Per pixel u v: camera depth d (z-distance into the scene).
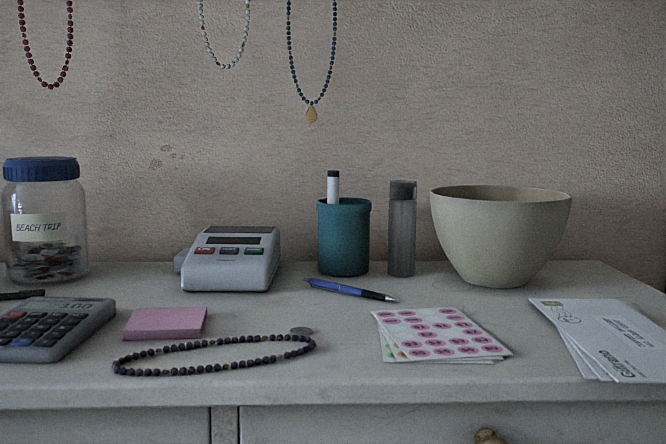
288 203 1.001
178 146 0.978
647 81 0.995
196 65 0.960
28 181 0.820
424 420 0.607
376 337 0.662
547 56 0.982
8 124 0.961
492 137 0.999
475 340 0.646
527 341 0.654
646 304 0.784
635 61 0.989
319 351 0.623
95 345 0.634
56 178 0.832
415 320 0.705
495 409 0.608
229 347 0.631
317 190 1.000
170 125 0.973
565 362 0.601
